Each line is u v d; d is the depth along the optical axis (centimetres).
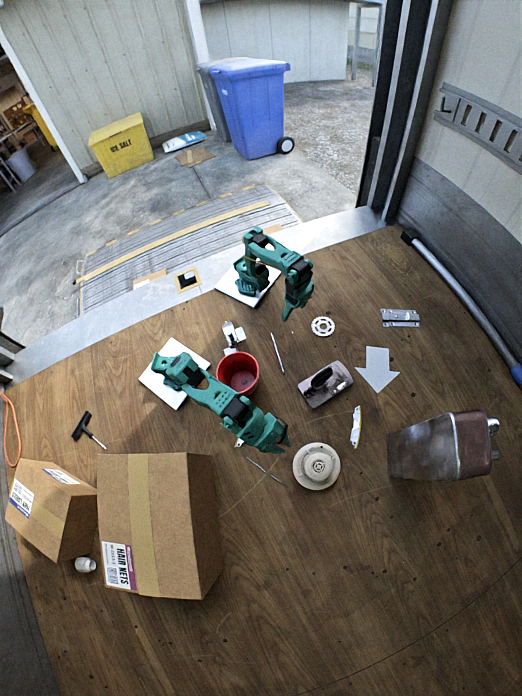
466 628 32.9
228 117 205.7
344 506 54.4
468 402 62.2
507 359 63.6
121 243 185.5
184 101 243.9
